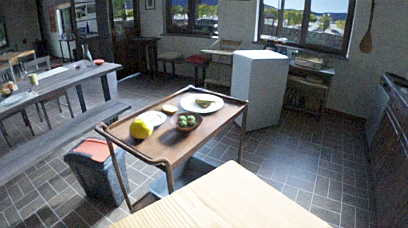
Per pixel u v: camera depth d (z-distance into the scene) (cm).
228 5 305.0
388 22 199.0
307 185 172.7
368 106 259.5
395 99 146.2
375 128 195.3
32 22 636.9
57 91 168.1
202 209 40.6
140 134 94.3
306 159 204.1
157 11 374.9
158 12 374.8
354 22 224.8
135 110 295.1
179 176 165.9
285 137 239.6
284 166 195.8
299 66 252.3
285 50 275.0
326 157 205.9
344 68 258.4
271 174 186.6
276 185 174.5
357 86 258.0
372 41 221.9
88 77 194.1
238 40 324.0
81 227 130.9
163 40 398.5
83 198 154.9
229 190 45.1
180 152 91.0
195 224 37.4
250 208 40.7
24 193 149.3
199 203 41.9
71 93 357.5
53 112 289.6
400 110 131.7
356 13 218.2
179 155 85.8
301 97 308.8
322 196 160.4
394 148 129.4
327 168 190.8
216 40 343.3
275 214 39.2
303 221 37.2
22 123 258.3
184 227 36.8
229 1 301.1
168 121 114.2
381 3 193.6
